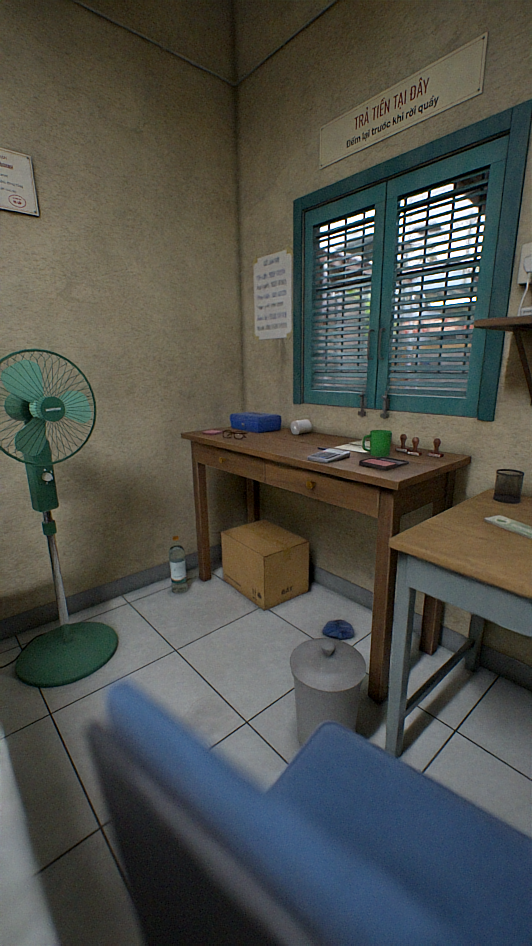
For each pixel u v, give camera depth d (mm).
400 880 602
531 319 1077
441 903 577
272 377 2304
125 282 1940
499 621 929
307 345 2076
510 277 1344
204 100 2031
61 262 1752
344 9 1615
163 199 1987
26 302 1695
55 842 1070
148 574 2304
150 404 2134
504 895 582
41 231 1685
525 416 1393
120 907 940
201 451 2092
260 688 1570
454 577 993
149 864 371
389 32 1503
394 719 1243
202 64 1993
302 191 1922
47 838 1079
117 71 1760
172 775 338
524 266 1273
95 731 379
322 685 1189
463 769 1248
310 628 1923
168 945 415
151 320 2056
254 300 2299
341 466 1411
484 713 1446
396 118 1534
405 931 228
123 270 1925
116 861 1027
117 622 1986
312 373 2100
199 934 338
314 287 1979
